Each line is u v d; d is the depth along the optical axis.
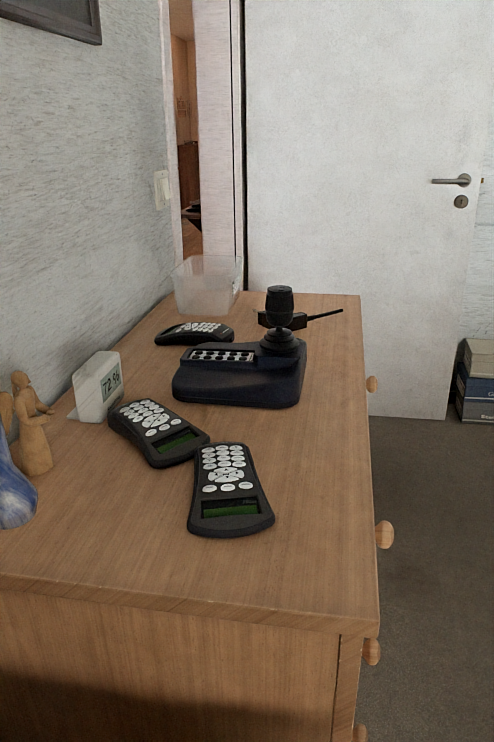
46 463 0.649
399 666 1.353
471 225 2.110
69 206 0.861
